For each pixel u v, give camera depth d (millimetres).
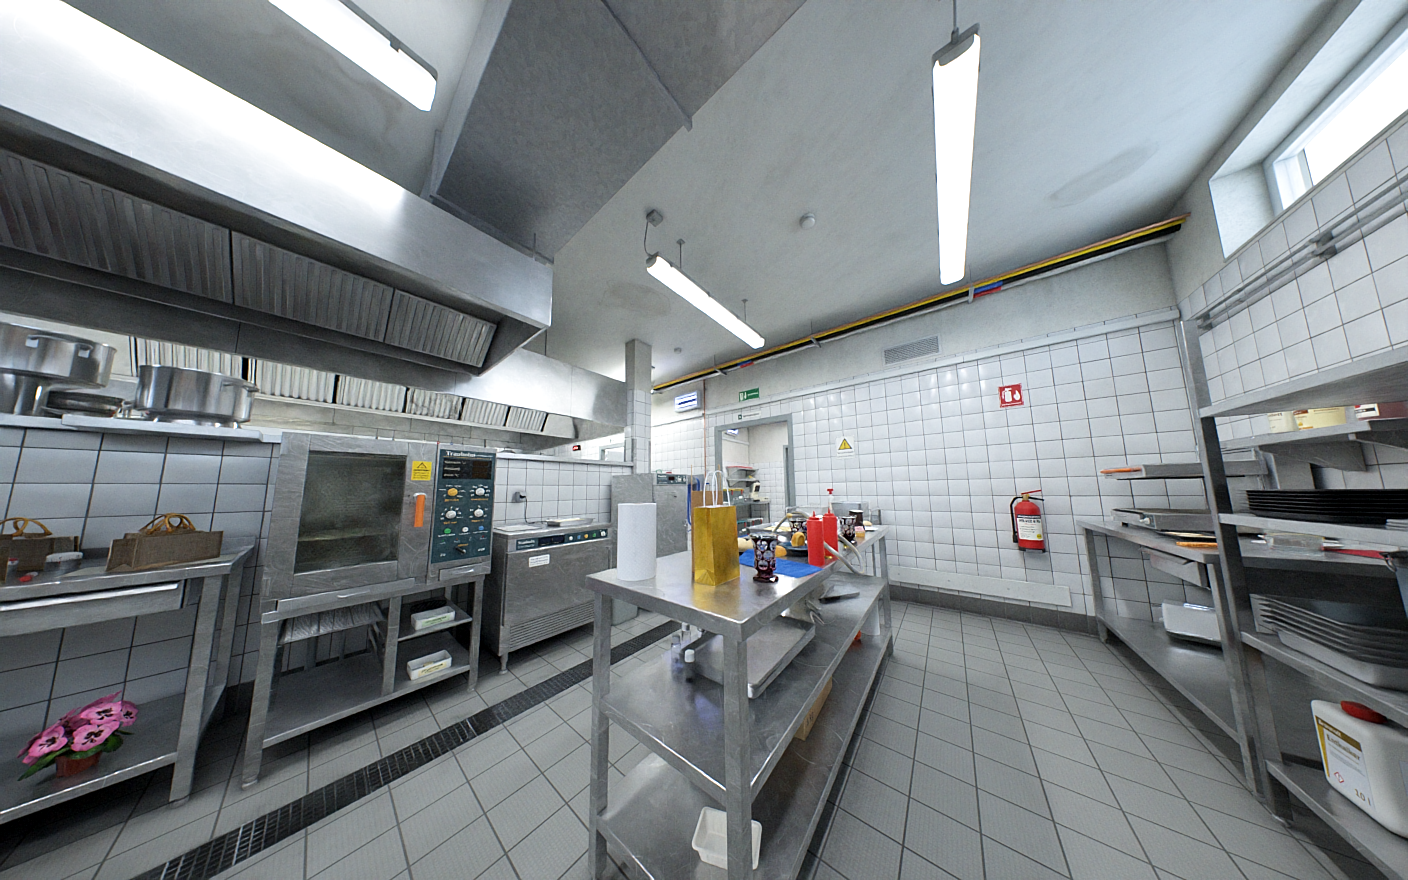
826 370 3744
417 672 1647
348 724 1542
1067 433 2490
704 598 773
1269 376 1639
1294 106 1510
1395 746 828
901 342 3270
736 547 971
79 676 1342
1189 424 2142
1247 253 1690
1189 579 1324
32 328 1297
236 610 1604
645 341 4005
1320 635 889
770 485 7679
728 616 661
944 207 1702
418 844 1010
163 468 1522
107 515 1412
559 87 1190
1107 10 1261
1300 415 1277
